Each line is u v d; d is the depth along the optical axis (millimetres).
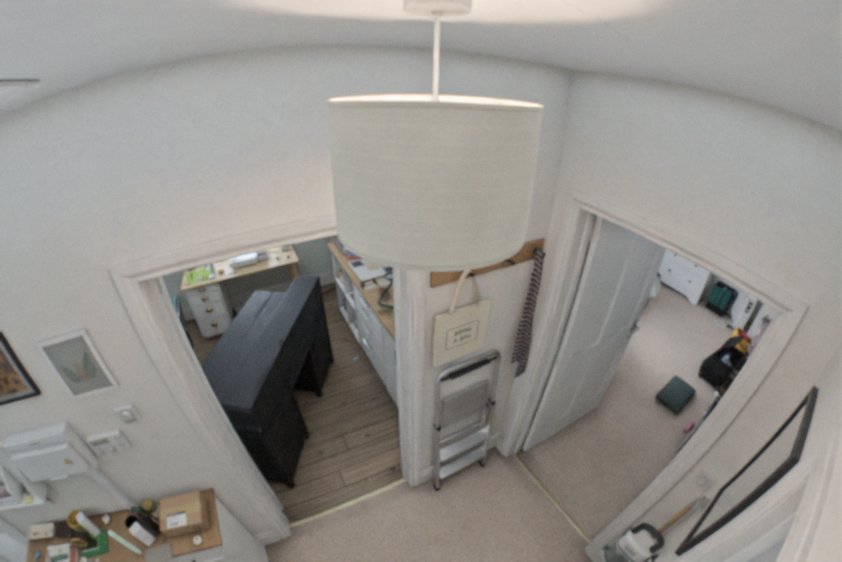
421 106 283
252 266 3488
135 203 754
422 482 2300
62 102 523
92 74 471
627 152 1146
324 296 4349
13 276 603
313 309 2738
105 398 924
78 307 765
